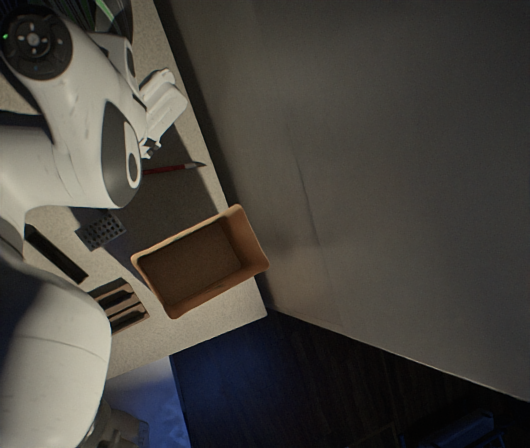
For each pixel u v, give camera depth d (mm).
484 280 294
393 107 303
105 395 939
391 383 2120
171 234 812
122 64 469
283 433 1923
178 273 841
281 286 836
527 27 195
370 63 306
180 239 790
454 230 300
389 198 358
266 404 1834
